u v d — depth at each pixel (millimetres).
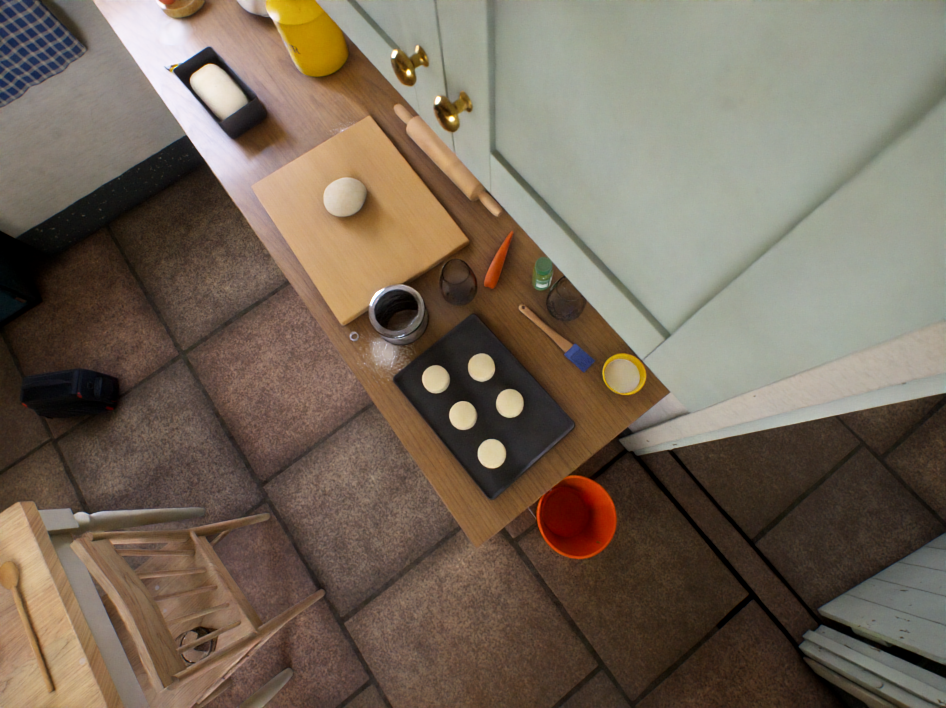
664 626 1664
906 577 1557
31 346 2093
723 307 314
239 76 1192
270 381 1991
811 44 182
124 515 1440
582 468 1827
